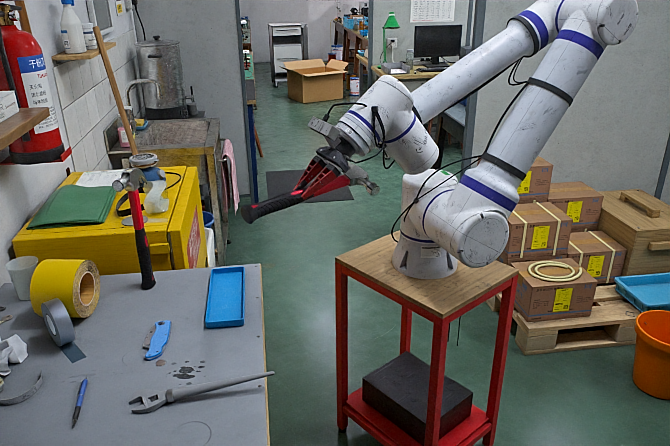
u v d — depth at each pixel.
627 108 2.959
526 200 2.757
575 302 2.419
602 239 2.756
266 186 4.435
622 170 3.110
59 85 2.043
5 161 1.551
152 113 3.298
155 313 1.356
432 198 1.509
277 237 3.575
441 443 1.806
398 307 2.810
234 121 3.728
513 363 2.398
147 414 1.044
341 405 1.988
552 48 1.373
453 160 4.974
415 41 5.001
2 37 1.385
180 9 3.403
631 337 2.486
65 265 1.299
